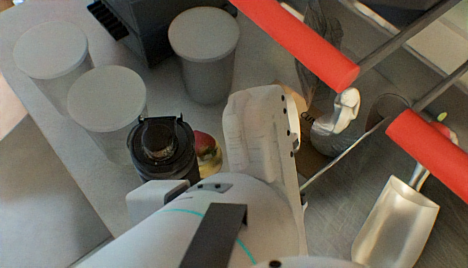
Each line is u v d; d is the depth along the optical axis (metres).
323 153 0.686
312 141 0.688
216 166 0.668
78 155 0.706
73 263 1.464
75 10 0.881
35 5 0.889
